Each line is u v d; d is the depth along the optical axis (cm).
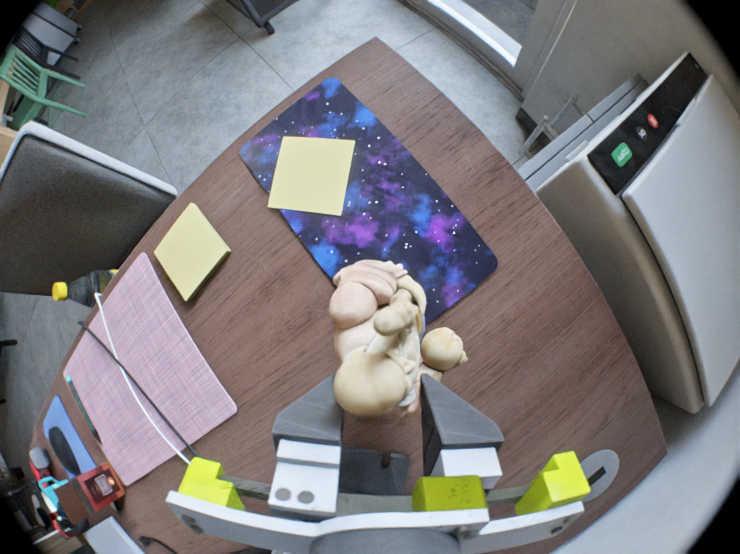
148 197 57.1
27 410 147.2
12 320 148.4
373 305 15.6
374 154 31.0
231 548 33.5
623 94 39.0
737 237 19.3
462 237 29.7
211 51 118.1
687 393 23.2
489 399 29.2
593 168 25.2
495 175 29.4
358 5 108.0
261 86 113.1
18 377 148.5
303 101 32.2
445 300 29.9
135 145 123.1
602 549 21.7
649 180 22.2
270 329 32.5
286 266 32.3
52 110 144.7
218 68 116.9
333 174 31.5
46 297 135.4
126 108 125.9
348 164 31.3
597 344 27.6
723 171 19.6
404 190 30.6
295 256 32.2
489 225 29.5
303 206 31.9
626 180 24.2
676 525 14.2
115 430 36.3
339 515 9.5
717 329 20.1
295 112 32.3
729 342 19.4
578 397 27.7
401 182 30.6
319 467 10.9
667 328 24.2
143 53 126.7
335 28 109.2
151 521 36.0
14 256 36.4
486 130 100.6
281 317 32.3
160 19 126.8
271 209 32.7
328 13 109.9
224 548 33.7
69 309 130.0
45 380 137.4
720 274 20.1
